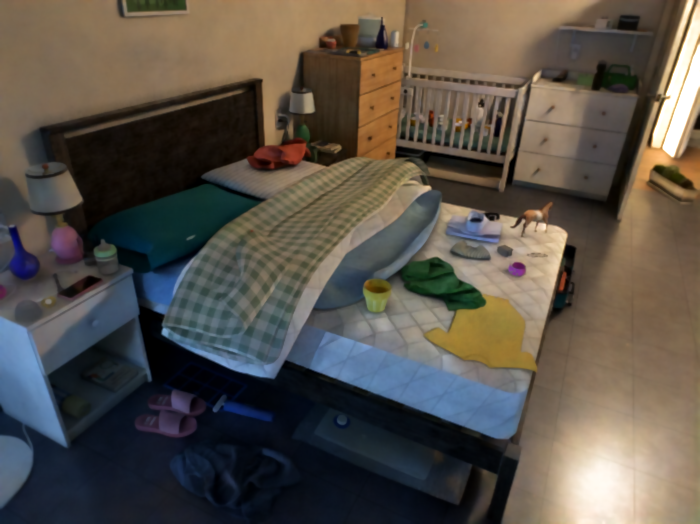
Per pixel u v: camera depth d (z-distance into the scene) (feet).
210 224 7.113
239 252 5.699
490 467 5.436
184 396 6.963
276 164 9.112
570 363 8.207
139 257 6.862
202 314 5.583
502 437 5.324
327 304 5.998
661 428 7.048
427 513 5.793
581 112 13.742
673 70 19.292
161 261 6.374
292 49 11.066
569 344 8.646
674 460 6.573
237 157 9.958
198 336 5.538
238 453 5.861
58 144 6.468
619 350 8.549
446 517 5.758
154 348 8.175
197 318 5.573
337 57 11.009
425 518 5.738
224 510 5.725
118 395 7.073
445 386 5.335
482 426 5.344
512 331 5.741
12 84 6.003
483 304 6.177
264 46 10.154
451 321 5.908
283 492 5.966
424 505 5.881
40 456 6.289
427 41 15.445
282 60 10.829
